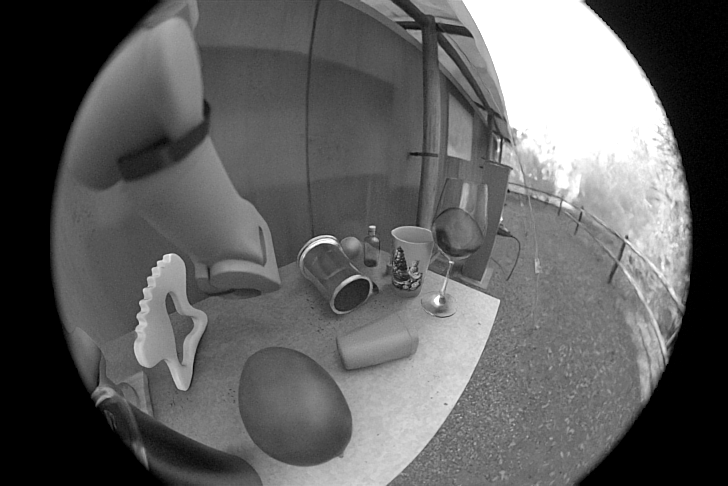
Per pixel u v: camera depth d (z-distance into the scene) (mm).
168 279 157
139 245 276
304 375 128
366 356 199
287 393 105
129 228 233
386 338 209
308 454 68
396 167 1146
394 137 1039
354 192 956
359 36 568
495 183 1229
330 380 142
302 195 736
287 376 120
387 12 676
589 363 466
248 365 130
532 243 2394
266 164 578
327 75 587
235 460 51
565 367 564
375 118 880
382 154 1015
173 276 171
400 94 941
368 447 115
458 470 281
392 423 144
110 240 164
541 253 2074
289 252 772
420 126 1201
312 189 765
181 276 192
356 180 938
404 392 183
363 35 577
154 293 120
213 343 209
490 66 770
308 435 80
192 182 62
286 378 118
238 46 277
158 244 340
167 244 369
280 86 480
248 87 401
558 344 757
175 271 178
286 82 487
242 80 371
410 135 1148
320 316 307
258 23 257
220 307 288
